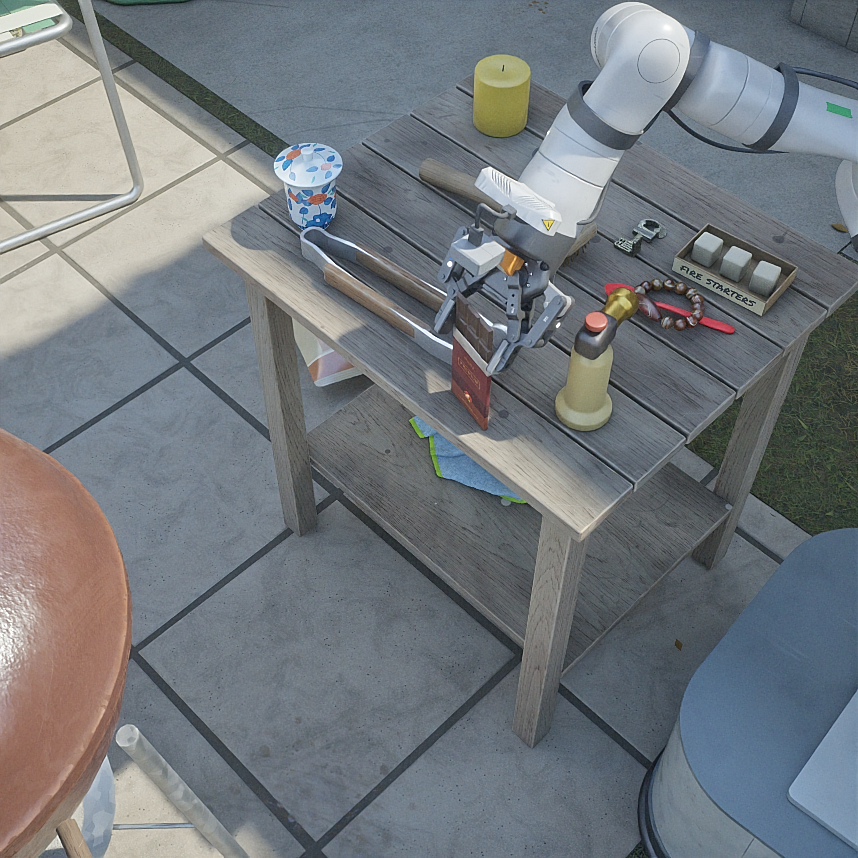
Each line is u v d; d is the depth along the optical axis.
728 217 1.421
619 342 1.291
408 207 1.431
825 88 2.615
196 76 2.639
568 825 1.579
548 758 1.638
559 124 1.046
